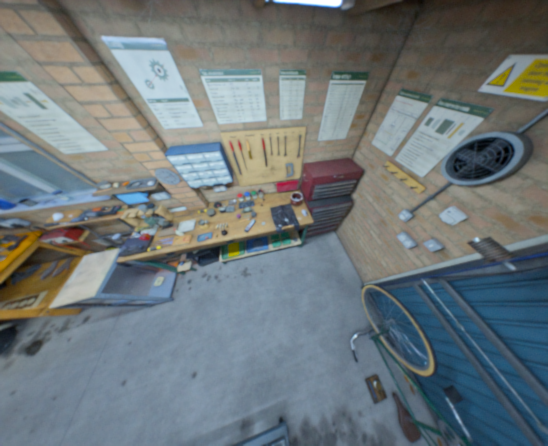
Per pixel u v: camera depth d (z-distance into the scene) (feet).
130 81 2.568
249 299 5.821
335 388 4.303
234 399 4.138
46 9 1.739
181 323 5.274
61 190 3.958
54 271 5.356
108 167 3.639
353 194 5.805
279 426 3.516
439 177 2.902
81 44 2.049
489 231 2.374
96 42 2.172
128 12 2.039
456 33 2.322
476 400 2.961
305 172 4.970
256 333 5.119
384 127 3.875
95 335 5.017
